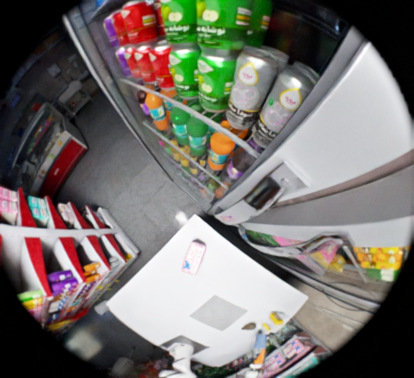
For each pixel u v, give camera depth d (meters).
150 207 1.515
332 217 0.080
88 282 0.510
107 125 1.942
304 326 0.436
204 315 0.522
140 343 0.758
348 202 0.067
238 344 0.399
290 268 0.522
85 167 1.683
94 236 0.874
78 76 1.537
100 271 0.682
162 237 1.410
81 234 0.717
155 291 0.576
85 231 0.792
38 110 0.637
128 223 1.446
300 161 0.066
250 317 0.503
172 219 1.477
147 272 0.616
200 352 0.371
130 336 0.802
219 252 0.665
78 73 1.475
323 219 0.091
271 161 0.088
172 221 1.472
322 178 0.058
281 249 0.140
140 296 0.555
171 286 0.594
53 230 0.450
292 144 0.062
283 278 1.173
